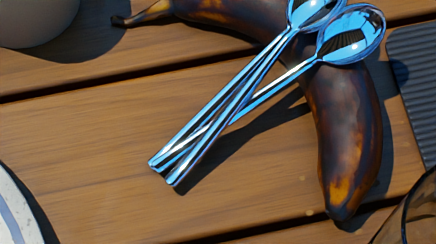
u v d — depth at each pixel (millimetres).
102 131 517
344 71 500
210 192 505
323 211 503
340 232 497
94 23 544
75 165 509
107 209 500
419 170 512
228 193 505
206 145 497
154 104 524
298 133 519
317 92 503
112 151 513
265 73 497
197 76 531
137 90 527
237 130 519
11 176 506
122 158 511
